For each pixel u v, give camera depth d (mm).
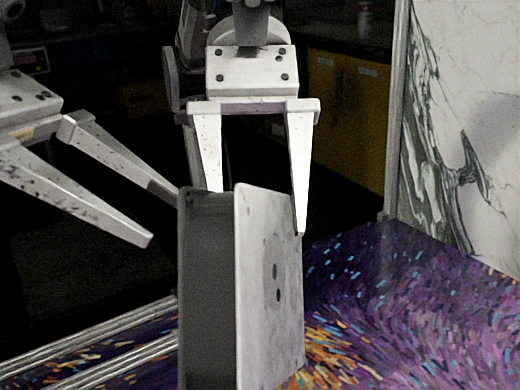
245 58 397
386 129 2404
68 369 834
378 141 2476
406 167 1120
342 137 2720
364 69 2425
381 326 872
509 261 965
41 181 302
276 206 337
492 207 962
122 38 3559
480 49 892
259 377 295
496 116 902
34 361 843
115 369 806
